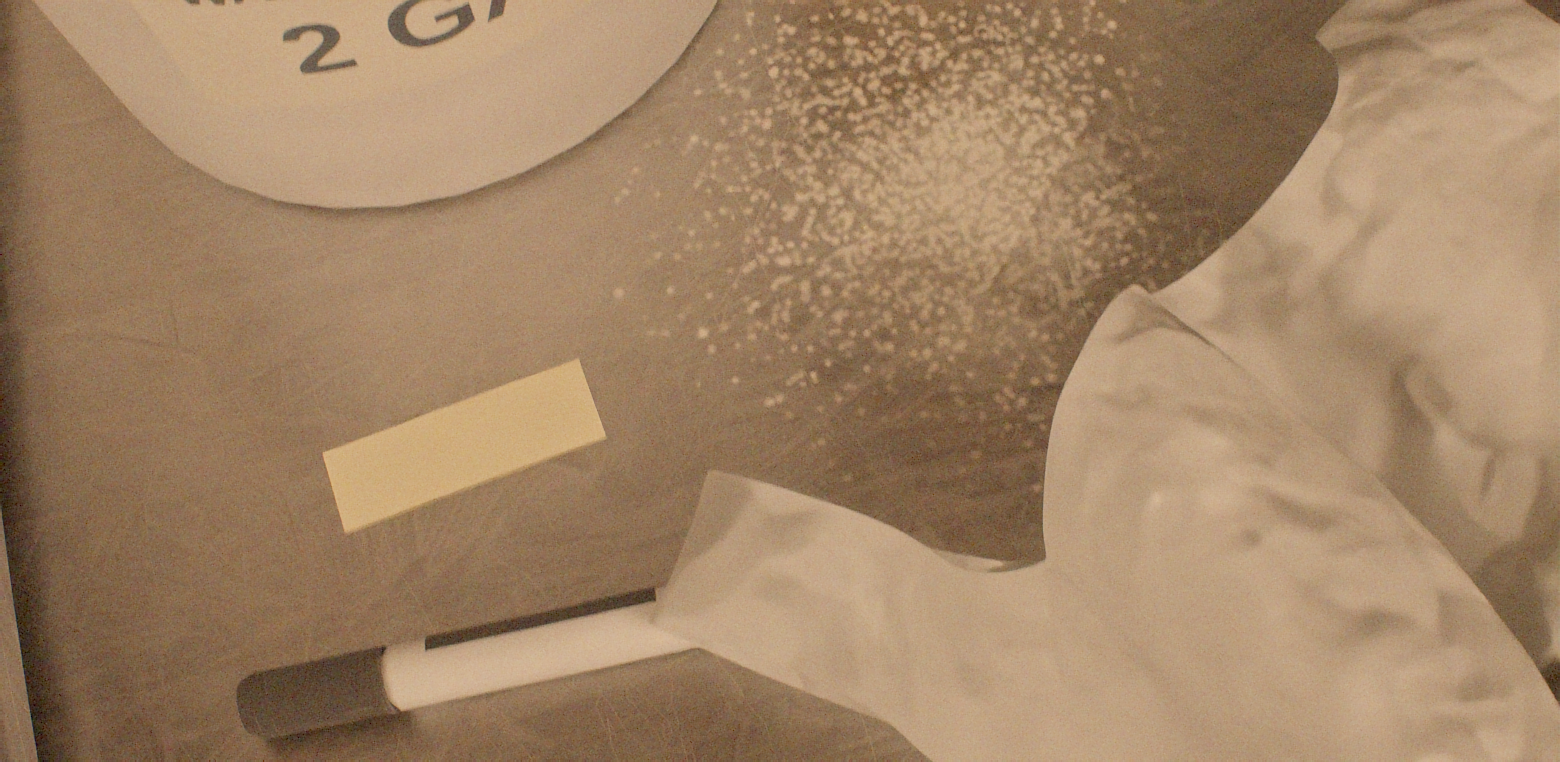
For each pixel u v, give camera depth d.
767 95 0.509
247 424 0.476
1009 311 0.480
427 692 0.433
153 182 0.507
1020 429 0.467
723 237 0.492
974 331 0.479
